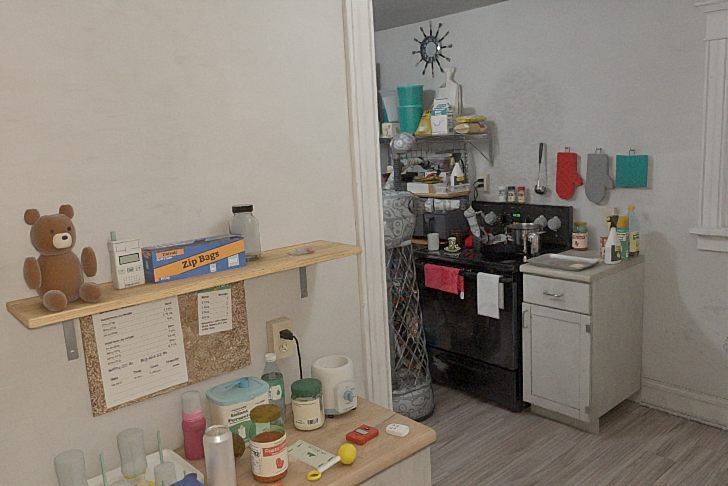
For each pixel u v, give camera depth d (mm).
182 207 1601
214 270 1530
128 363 1534
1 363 1354
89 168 1437
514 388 3527
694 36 3125
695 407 3401
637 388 3598
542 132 3866
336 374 1755
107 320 1488
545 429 3409
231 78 1659
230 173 1685
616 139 3515
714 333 3282
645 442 3216
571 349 3257
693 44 3134
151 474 1521
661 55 3259
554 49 3714
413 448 1617
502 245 3755
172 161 1571
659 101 3304
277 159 1782
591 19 3513
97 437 1511
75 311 1257
